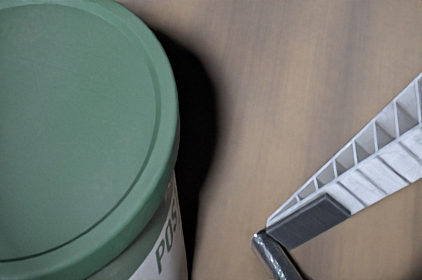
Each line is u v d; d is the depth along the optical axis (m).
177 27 0.418
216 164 0.374
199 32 0.416
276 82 0.398
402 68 0.401
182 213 0.361
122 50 0.299
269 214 0.360
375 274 0.343
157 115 0.282
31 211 0.264
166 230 0.296
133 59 0.296
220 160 0.375
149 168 0.269
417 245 0.350
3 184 0.269
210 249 0.351
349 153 0.321
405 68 0.401
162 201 0.287
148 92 0.288
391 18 0.419
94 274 0.267
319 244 0.352
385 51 0.407
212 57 0.407
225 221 0.358
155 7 0.425
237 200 0.364
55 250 0.254
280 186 0.367
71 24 0.306
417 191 0.364
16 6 0.311
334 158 0.323
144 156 0.274
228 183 0.369
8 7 0.311
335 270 0.345
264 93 0.395
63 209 0.264
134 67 0.294
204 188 0.367
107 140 0.278
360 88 0.395
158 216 0.285
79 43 0.301
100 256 0.257
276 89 0.396
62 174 0.271
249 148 0.378
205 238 0.354
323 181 0.329
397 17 0.419
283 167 0.373
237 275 0.344
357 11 0.421
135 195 0.264
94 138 0.278
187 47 0.411
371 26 0.416
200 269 0.346
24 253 0.255
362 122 0.385
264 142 0.380
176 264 0.313
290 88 0.396
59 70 0.294
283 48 0.409
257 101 0.392
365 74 0.400
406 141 0.295
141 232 0.277
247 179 0.370
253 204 0.363
